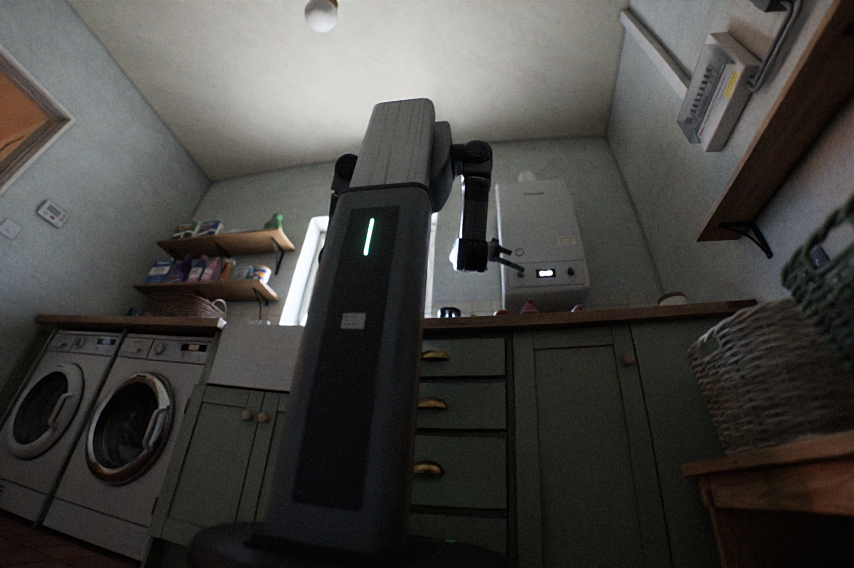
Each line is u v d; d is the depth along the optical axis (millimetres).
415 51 2076
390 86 2291
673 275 1593
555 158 2416
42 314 1660
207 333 1428
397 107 1115
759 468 523
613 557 749
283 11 1872
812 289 444
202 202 2952
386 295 702
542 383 1046
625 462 869
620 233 1975
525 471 907
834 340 424
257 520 944
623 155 2155
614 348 1051
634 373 993
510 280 1605
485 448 964
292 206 2638
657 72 1537
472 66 2137
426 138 1014
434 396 1080
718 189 1176
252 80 2255
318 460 538
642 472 839
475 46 2024
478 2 1803
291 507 501
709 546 708
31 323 1601
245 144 2731
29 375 1463
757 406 583
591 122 2389
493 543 817
